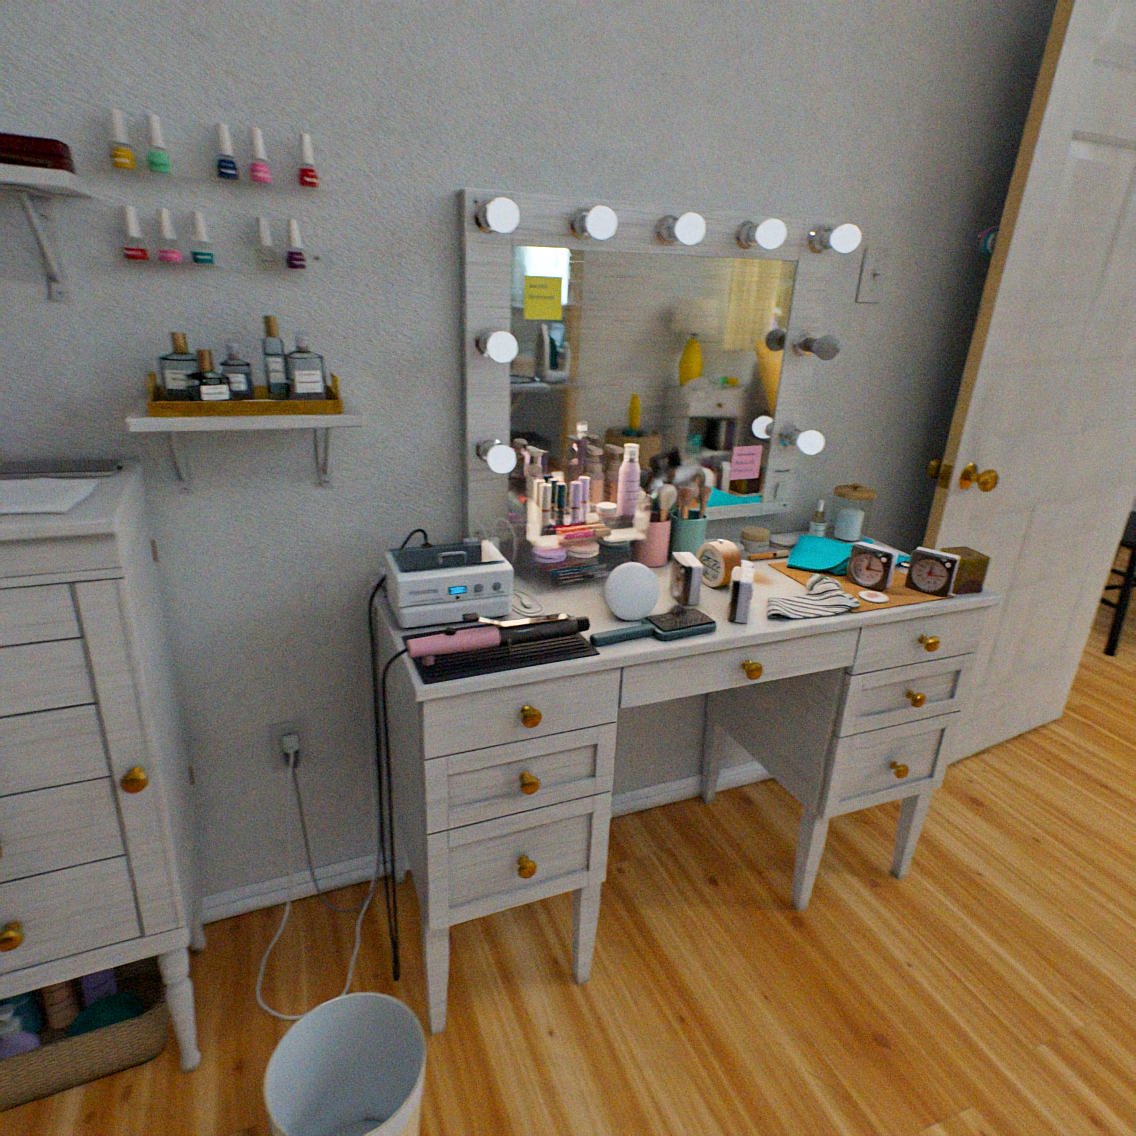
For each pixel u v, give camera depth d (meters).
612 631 1.280
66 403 1.221
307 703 1.560
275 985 1.515
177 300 1.228
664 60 1.386
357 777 1.668
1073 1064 1.450
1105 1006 1.568
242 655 1.473
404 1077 1.231
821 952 1.643
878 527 2.010
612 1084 1.362
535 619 1.224
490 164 1.333
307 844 1.570
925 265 1.767
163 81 1.130
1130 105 1.652
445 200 1.326
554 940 1.636
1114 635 3.025
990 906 1.791
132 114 1.130
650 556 1.601
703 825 1.994
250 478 1.364
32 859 1.104
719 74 1.432
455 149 1.304
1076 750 2.410
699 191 1.496
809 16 1.460
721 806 2.068
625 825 1.980
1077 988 1.602
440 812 1.220
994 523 1.964
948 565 1.496
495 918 1.684
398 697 1.352
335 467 1.413
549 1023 1.461
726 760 2.105
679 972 1.578
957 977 1.606
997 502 1.929
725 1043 1.442
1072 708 2.648
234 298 1.257
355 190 1.269
